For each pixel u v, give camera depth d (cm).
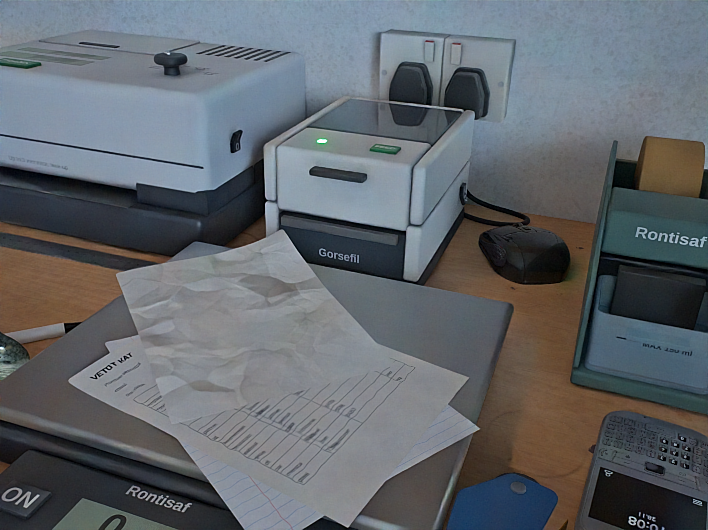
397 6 79.9
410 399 43.6
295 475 37.6
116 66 71.9
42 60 73.1
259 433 40.5
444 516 35.9
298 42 85.8
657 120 75.4
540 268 66.5
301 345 48.5
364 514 35.5
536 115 79.6
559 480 44.4
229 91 67.1
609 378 51.5
